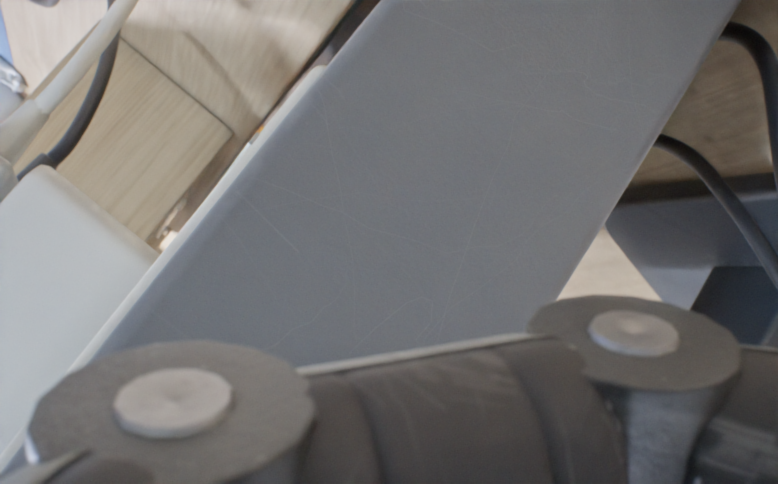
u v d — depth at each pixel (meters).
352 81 0.137
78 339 0.220
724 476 0.056
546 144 0.147
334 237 0.133
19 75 0.654
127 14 0.277
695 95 0.257
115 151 0.430
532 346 0.059
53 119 0.422
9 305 0.215
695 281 0.325
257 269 0.128
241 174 0.131
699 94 0.256
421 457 0.051
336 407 0.052
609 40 0.155
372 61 0.139
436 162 0.140
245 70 0.375
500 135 0.145
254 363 0.056
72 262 0.221
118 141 0.431
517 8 0.149
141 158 0.434
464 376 0.055
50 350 0.217
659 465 0.057
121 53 0.437
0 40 0.606
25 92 0.701
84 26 0.462
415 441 0.051
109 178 0.428
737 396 0.058
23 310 0.216
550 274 0.145
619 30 0.156
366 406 0.053
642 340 0.061
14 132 0.250
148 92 0.440
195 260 0.125
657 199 0.299
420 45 0.142
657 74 0.157
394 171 0.137
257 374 0.055
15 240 0.217
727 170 0.277
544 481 0.053
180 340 0.123
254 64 0.363
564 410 0.055
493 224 0.142
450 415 0.053
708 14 0.163
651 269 0.339
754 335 0.270
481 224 0.141
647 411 0.056
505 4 0.148
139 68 0.439
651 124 0.155
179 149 0.441
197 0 0.345
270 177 0.131
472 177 0.142
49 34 0.517
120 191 0.429
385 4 0.142
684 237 0.305
